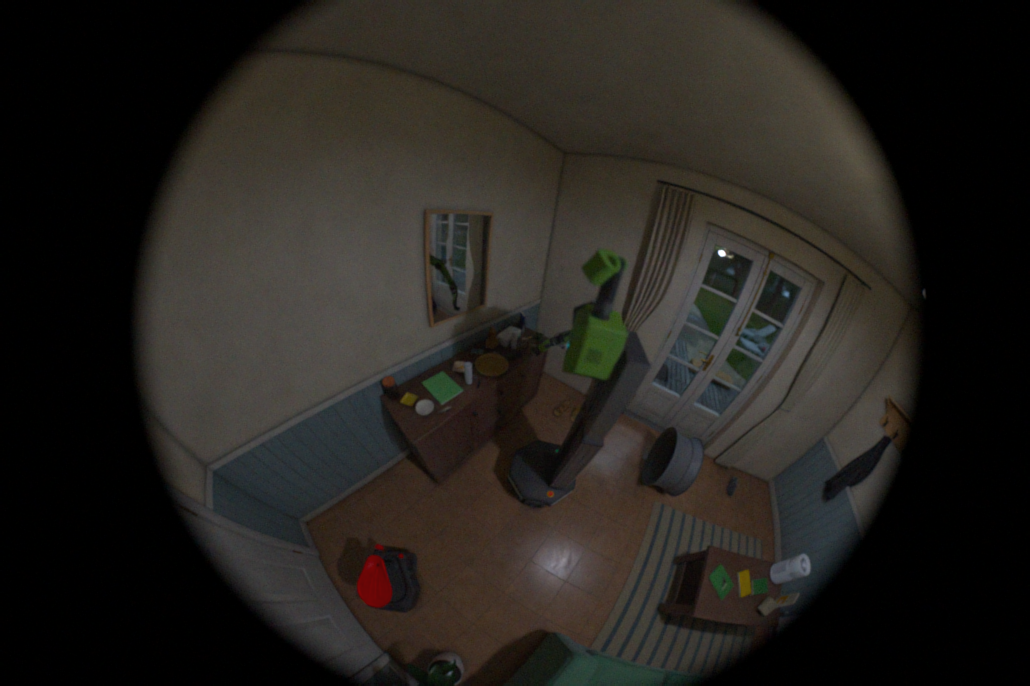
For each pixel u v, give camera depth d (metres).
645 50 0.226
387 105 0.441
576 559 0.865
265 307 0.408
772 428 0.993
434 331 1.261
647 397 1.993
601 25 0.178
